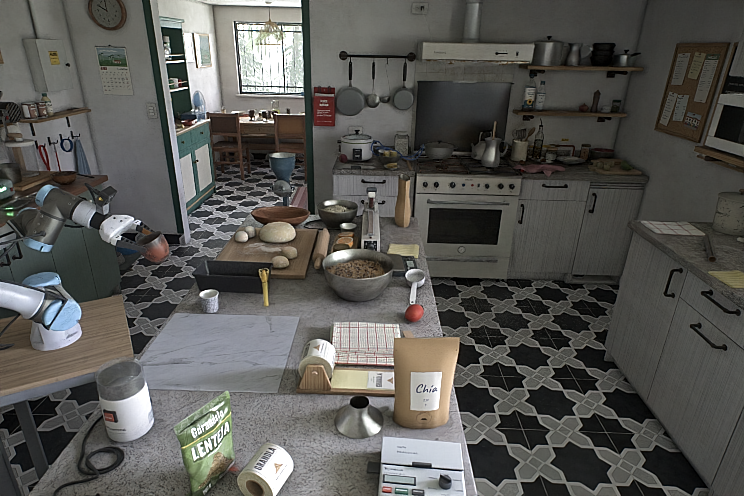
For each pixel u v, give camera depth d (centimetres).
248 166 685.1
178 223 434.1
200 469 91.9
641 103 359.0
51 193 121.3
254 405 119.5
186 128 498.4
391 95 386.3
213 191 593.7
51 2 353.8
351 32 368.8
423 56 329.8
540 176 346.9
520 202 357.1
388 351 138.1
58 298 126.5
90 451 105.5
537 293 368.1
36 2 338.7
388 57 370.1
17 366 133.2
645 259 246.3
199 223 495.4
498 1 358.2
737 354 183.7
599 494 203.2
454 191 349.9
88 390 256.8
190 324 152.7
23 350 140.0
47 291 127.5
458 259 367.0
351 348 138.3
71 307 129.7
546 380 271.7
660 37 338.0
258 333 148.7
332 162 409.1
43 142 348.1
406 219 238.2
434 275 376.7
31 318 125.7
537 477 210.3
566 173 350.2
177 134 472.4
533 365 284.2
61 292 133.1
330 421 114.9
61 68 351.9
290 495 96.0
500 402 254.0
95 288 318.9
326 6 362.1
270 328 151.4
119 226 124.6
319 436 110.5
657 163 336.3
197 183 533.8
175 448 106.6
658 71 338.9
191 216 514.7
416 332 151.4
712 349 197.0
